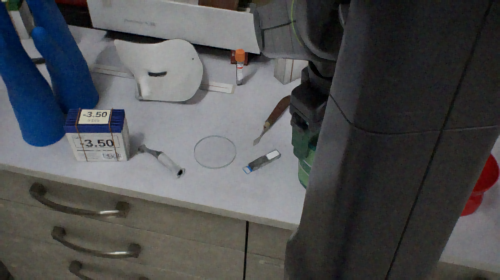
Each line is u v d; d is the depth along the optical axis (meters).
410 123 0.215
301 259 0.354
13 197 0.926
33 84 0.734
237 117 0.877
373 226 0.264
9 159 0.800
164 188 0.769
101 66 0.956
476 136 0.227
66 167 0.792
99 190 0.837
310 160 0.711
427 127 0.219
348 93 0.228
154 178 0.781
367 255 0.282
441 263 0.767
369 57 0.201
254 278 0.949
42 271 1.172
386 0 0.181
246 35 0.909
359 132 0.225
